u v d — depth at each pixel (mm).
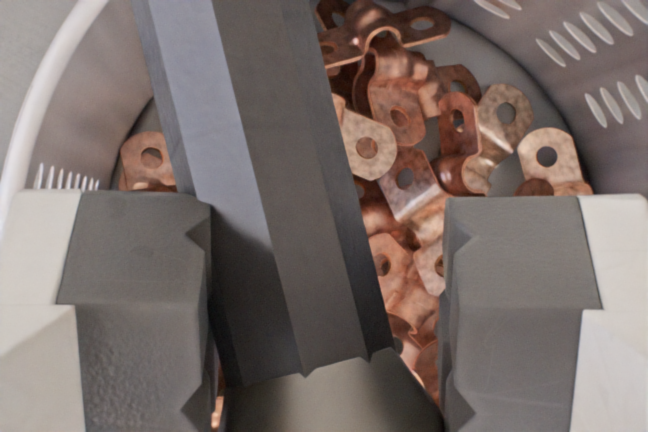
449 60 395
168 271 118
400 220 376
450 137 378
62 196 126
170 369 117
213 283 127
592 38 326
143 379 118
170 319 115
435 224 377
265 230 124
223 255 125
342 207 127
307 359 123
